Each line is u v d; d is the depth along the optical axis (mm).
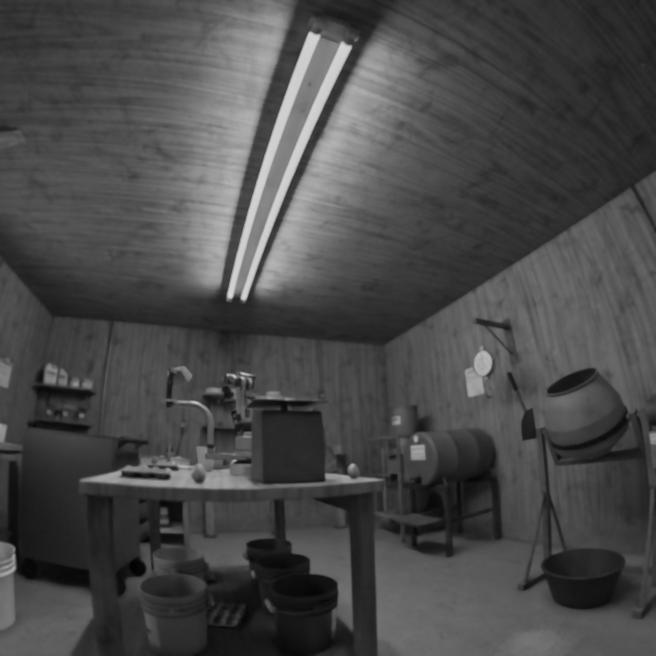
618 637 724
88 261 2313
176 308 3315
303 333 4205
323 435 1072
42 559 1321
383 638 1151
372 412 4392
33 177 1392
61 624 952
